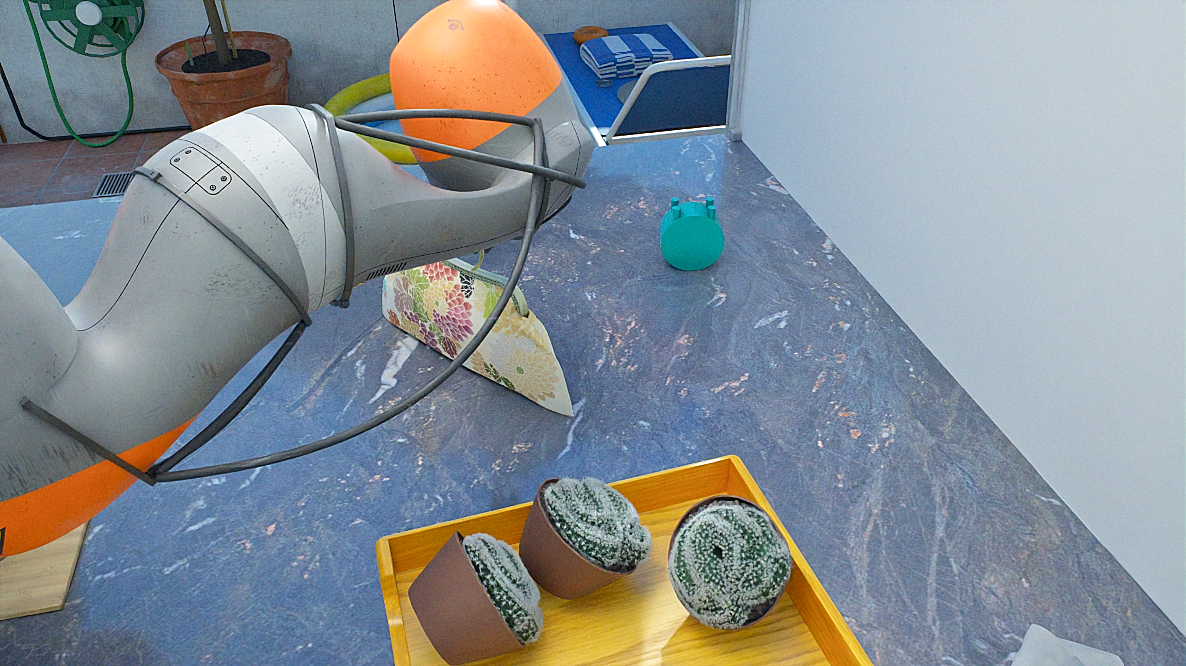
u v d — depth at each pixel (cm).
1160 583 82.9
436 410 106.5
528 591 69.4
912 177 113.8
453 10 64.2
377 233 59.2
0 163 367.0
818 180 139.6
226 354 54.8
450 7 64.5
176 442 102.2
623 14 405.6
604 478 97.3
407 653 72.1
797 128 144.4
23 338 45.8
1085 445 90.0
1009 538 90.3
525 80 65.3
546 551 71.7
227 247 53.0
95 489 51.9
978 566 87.4
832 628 69.8
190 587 85.8
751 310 123.1
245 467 54.9
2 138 377.6
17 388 45.7
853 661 67.4
